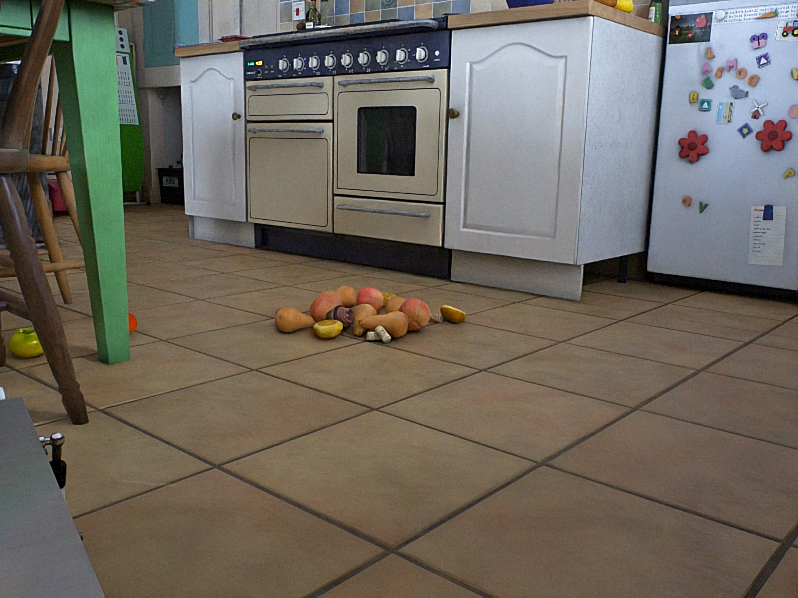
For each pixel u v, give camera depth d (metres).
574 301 2.392
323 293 2.097
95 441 1.186
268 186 3.228
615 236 2.526
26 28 1.392
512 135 2.411
